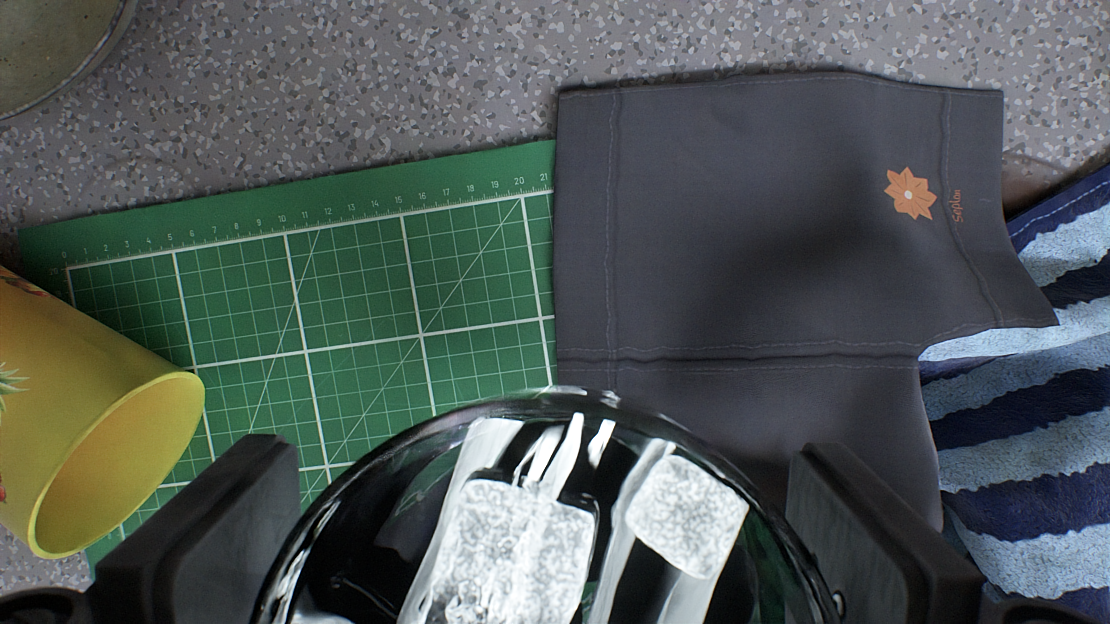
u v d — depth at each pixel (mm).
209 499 84
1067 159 273
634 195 278
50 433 225
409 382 293
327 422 297
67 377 236
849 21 273
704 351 266
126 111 294
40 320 250
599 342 281
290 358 296
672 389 271
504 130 285
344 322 293
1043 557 225
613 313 279
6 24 271
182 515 80
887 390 241
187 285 295
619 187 278
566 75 282
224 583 83
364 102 288
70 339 248
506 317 288
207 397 299
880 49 274
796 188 271
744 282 263
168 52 291
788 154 273
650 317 276
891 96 272
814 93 269
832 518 92
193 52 290
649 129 276
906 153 272
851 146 267
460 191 285
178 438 299
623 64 280
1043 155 273
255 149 292
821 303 250
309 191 289
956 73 273
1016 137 273
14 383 231
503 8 281
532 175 283
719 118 274
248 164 293
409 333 291
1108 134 271
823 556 95
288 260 292
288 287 293
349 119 289
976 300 243
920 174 272
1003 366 271
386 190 287
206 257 294
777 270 259
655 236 278
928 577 72
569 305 283
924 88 272
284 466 102
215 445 301
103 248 296
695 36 277
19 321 246
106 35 236
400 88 286
